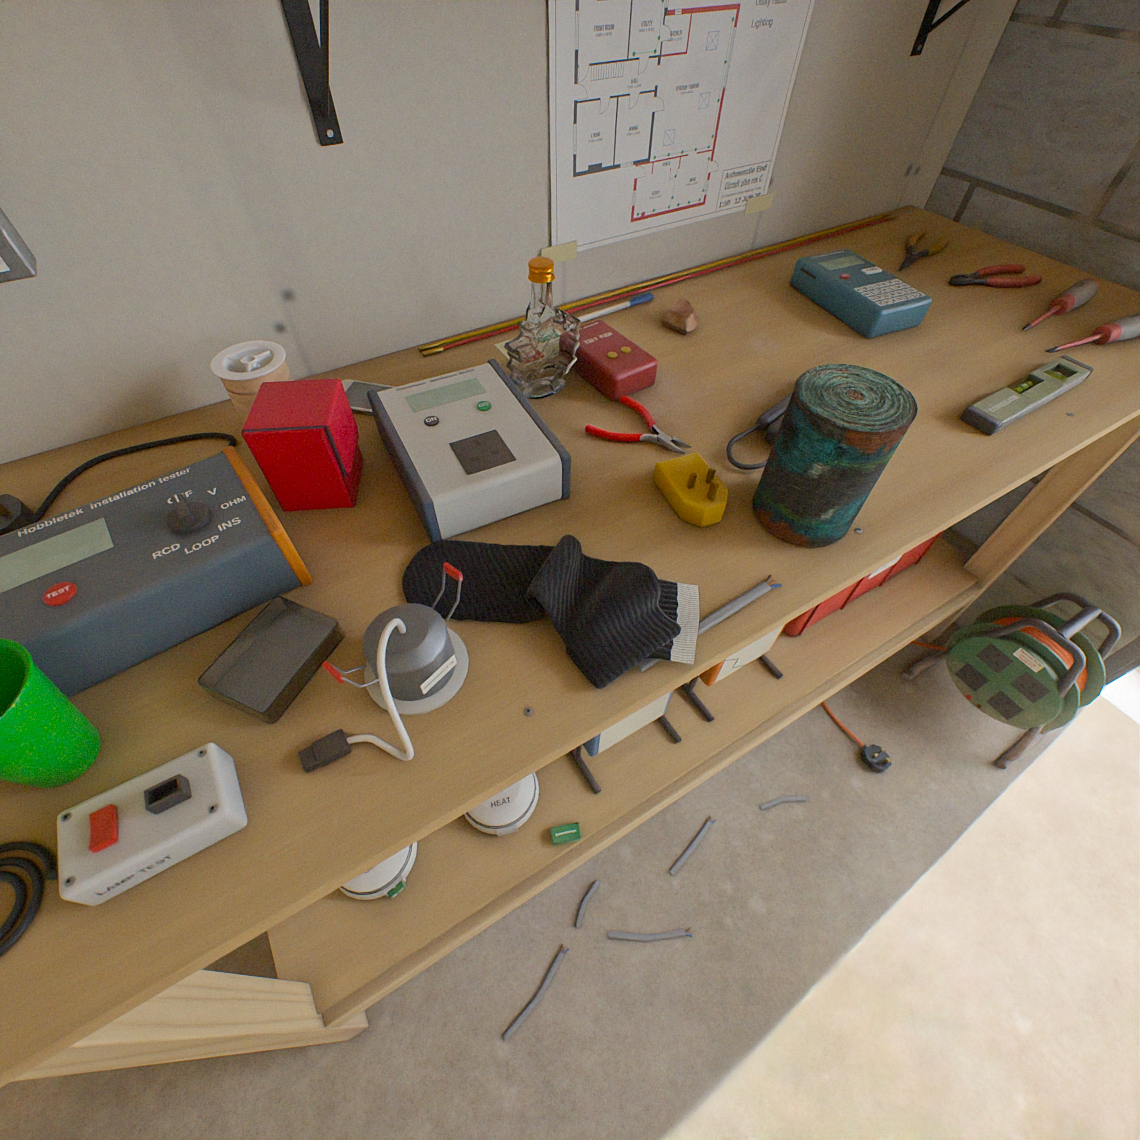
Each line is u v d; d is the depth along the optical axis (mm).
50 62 470
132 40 485
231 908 369
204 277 625
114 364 636
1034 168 1017
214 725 447
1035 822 1209
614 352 717
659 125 773
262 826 401
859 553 565
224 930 361
